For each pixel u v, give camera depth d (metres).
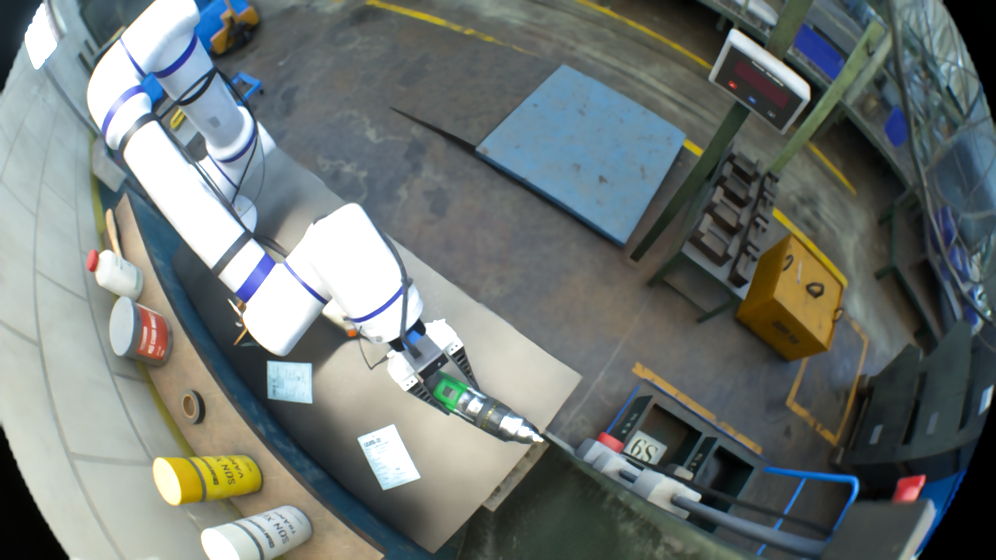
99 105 0.284
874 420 1.160
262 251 0.528
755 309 1.586
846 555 0.070
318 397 0.891
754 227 1.408
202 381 0.497
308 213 1.077
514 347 0.933
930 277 1.438
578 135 2.066
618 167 1.990
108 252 0.453
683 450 1.272
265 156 0.960
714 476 1.249
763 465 1.266
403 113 2.252
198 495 0.283
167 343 0.501
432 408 0.885
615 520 0.510
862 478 1.171
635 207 1.905
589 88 2.199
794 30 0.507
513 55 2.369
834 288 1.431
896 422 0.918
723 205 1.431
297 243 1.044
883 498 0.885
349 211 0.458
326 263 0.446
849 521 0.092
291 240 1.048
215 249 0.461
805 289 1.441
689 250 1.434
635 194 1.931
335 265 0.448
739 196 1.448
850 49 1.668
